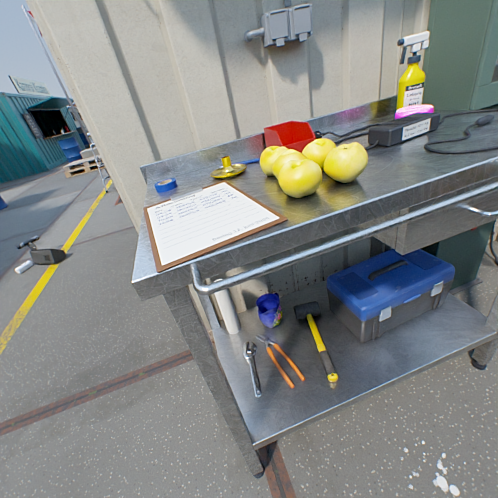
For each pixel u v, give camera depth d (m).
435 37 0.844
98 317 1.684
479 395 0.890
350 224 0.424
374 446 0.833
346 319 0.948
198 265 0.377
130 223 3.035
